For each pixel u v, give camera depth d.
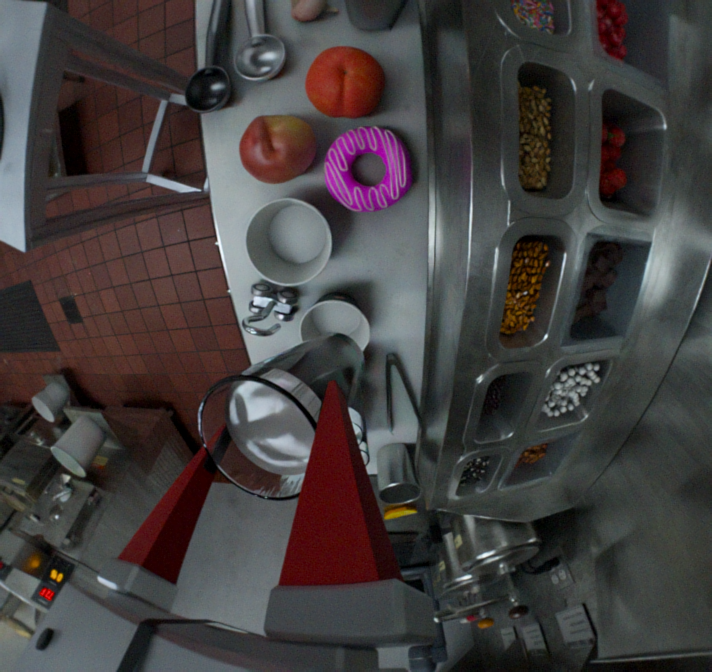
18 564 0.416
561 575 0.459
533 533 0.456
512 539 0.444
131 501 1.062
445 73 0.220
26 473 0.909
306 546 0.053
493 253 0.259
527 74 0.186
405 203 0.331
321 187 0.318
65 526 0.694
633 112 0.190
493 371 0.328
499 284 0.272
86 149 0.859
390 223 0.343
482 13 0.141
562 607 0.418
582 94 0.170
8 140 0.175
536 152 0.232
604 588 0.260
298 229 0.337
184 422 1.782
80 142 0.831
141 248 1.169
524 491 0.510
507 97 0.181
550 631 0.423
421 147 0.296
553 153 0.232
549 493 0.490
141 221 1.102
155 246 1.173
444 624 1.018
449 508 0.507
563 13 0.132
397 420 0.515
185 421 1.776
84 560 0.634
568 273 0.267
